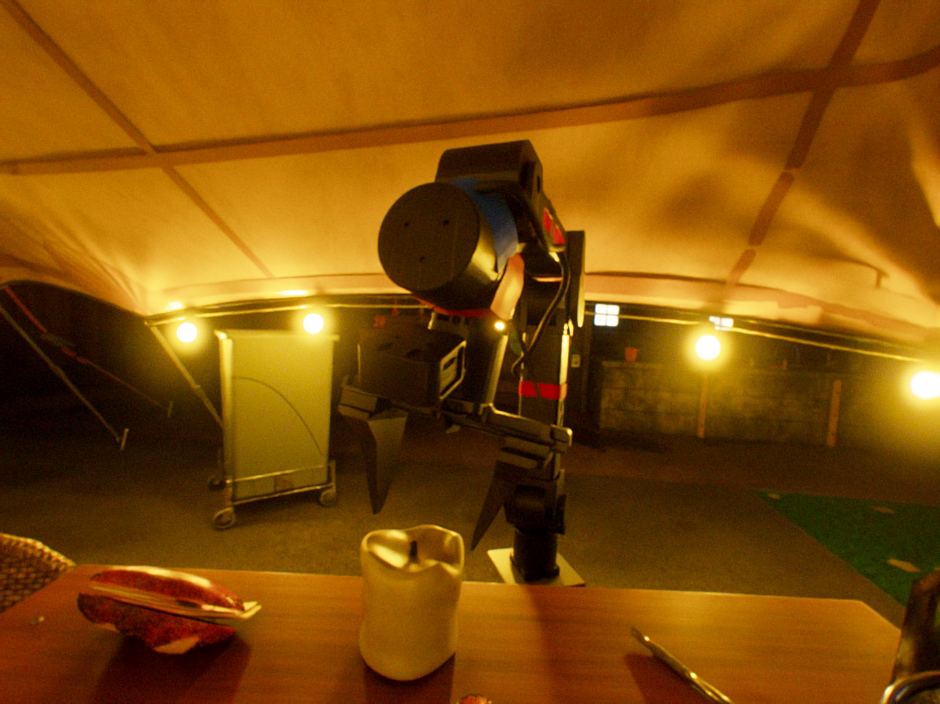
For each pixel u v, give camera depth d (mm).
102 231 1375
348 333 5048
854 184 956
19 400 4098
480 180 253
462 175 281
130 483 2265
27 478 2282
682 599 354
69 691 246
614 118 860
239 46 774
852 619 339
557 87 814
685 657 292
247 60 795
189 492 2182
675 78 806
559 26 732
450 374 223
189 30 755
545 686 264
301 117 892
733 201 1010
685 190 1001
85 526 1808
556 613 331
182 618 257
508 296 272
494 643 297
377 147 943
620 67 786
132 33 769
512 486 266
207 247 1346
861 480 2809
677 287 1221
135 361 4528
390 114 874
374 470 299
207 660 273
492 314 265
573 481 2570
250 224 1215
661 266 1181
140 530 1791
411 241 223
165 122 935
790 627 327
